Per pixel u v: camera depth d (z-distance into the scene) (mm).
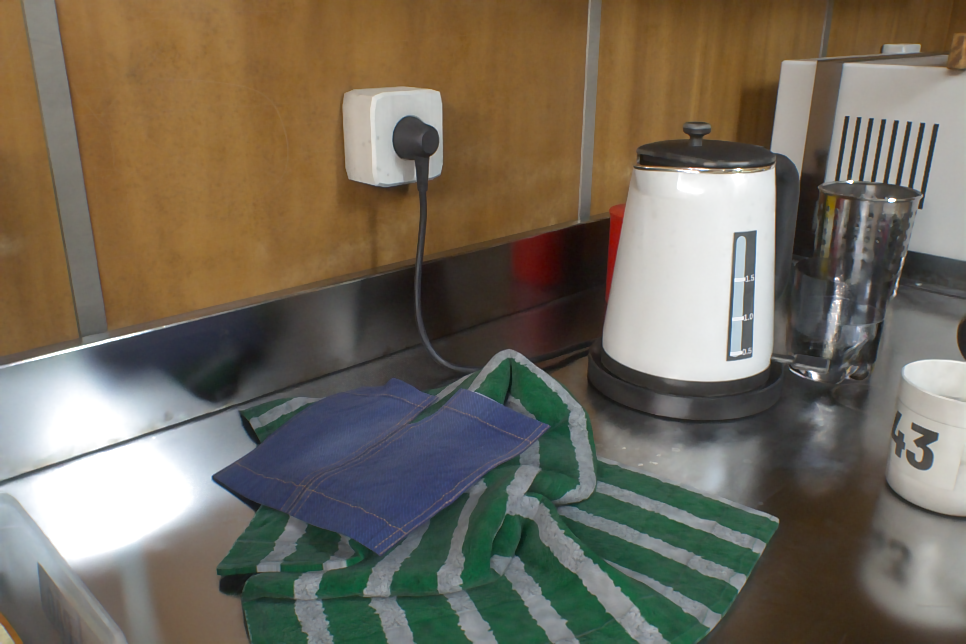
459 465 556
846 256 978
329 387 774
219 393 721
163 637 465
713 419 715
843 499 603
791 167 781
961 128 1023
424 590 481
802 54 1330
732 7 1158
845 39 1420
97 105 614
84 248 631
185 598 495
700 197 678
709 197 677
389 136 747
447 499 526
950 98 1024
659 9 1046
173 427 698
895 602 498
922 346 885
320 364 790
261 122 708
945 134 1037
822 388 783
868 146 1106
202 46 657
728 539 547
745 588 509
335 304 784
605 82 1010
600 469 629
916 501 592
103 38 605
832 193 972
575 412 645
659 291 708
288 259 761
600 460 642
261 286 749
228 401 730
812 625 479
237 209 713
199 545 544
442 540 521
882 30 1513
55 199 610
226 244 714
